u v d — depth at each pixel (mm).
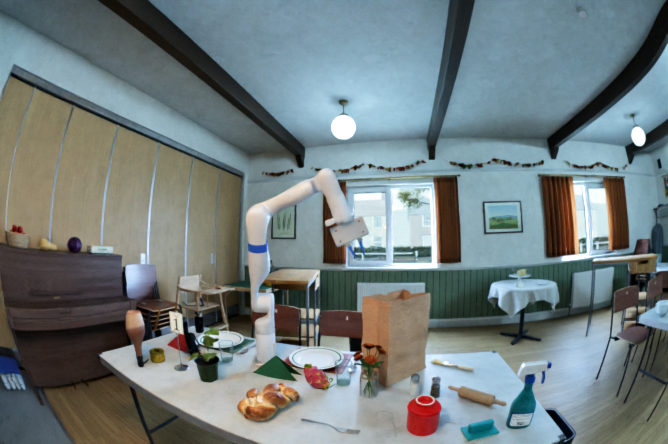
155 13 1188
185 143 3007
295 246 4193
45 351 712
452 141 3824
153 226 2548
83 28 935
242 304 4198
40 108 940
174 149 2875
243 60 2044
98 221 1815
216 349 1119
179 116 2854
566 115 2605
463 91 2526
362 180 4075
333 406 728
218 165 3753
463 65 2083
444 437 521
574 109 2407
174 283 2809
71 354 1011
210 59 1916
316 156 4305
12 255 587
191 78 2185
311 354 1153
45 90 938
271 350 1048
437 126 3054
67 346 999
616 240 2843
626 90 1374
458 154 3780
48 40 625
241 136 3777
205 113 2951
